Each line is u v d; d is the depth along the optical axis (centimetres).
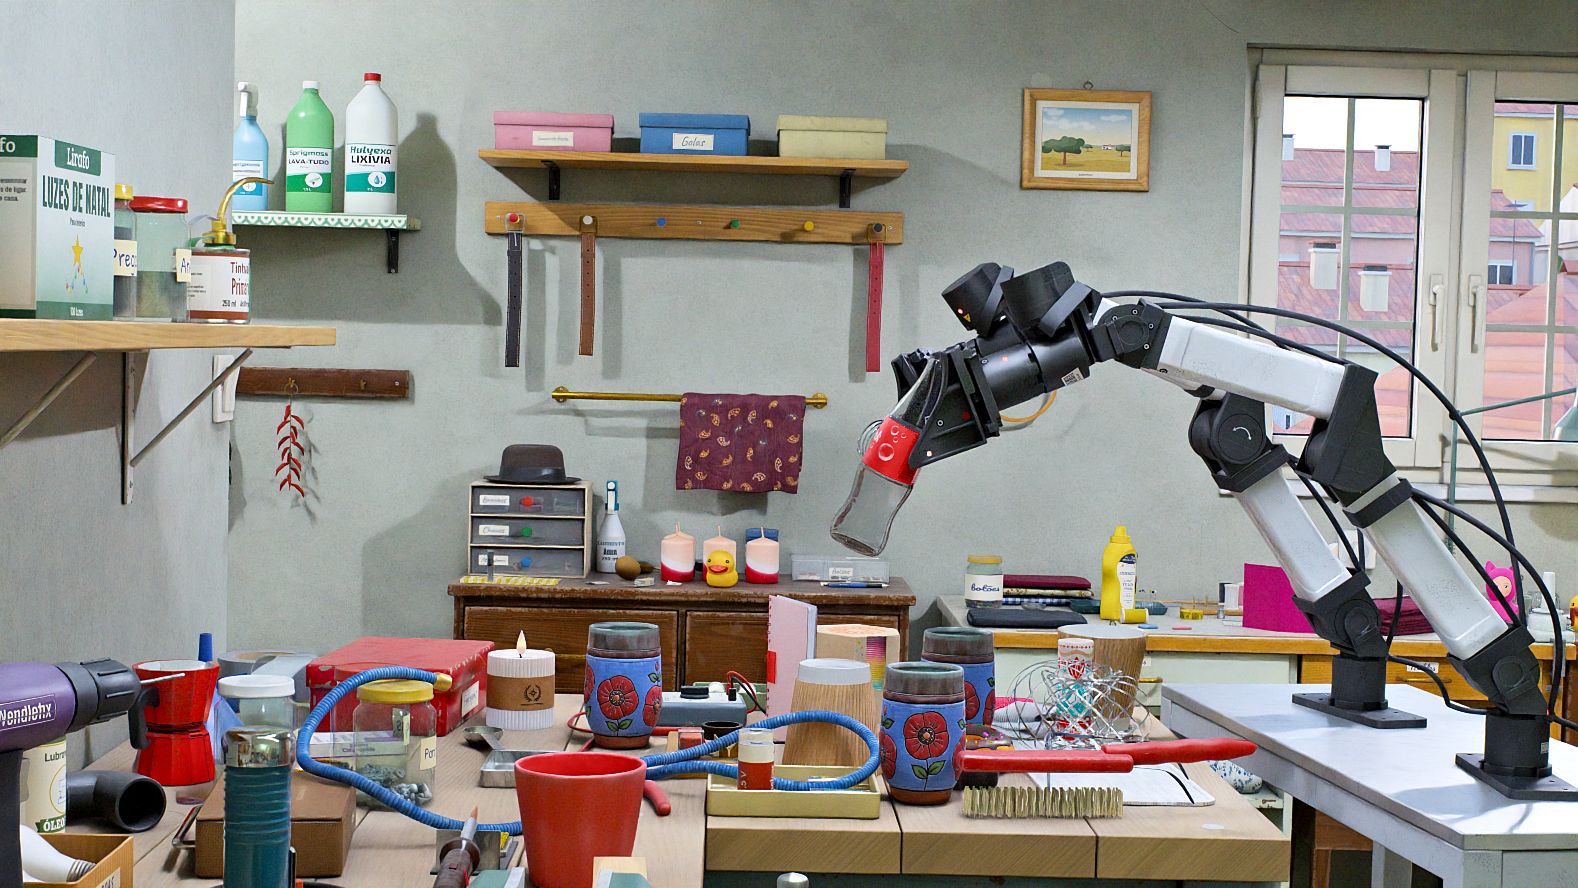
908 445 229.0
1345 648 272.3
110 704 156.5
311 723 205.6
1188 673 451.9
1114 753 214.5
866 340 504.6
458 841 180.0
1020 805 214.0
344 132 505.4
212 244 238.1
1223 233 510.7
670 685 474.8
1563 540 515.7
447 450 509.3
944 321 510.3
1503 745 230.2
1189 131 509.5
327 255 506.7
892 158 508.3
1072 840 207.9
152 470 252.8
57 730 151.2
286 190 490.2
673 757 227.4
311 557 509.8
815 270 509.2
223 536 289.1
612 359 509.1
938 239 509.4
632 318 508.8
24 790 151.0
